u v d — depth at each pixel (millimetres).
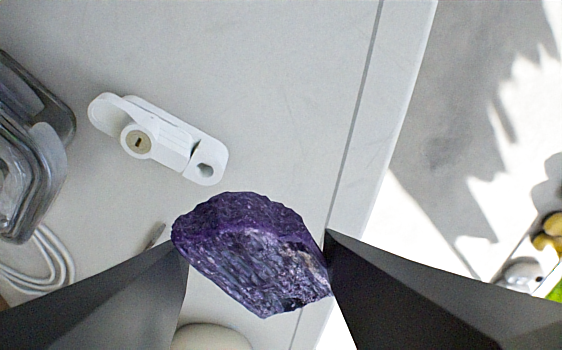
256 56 183
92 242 282
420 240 1316
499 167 1091
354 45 177
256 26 172
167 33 174
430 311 53
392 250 1353
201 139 205
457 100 951
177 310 90
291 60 184
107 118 186
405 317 61
